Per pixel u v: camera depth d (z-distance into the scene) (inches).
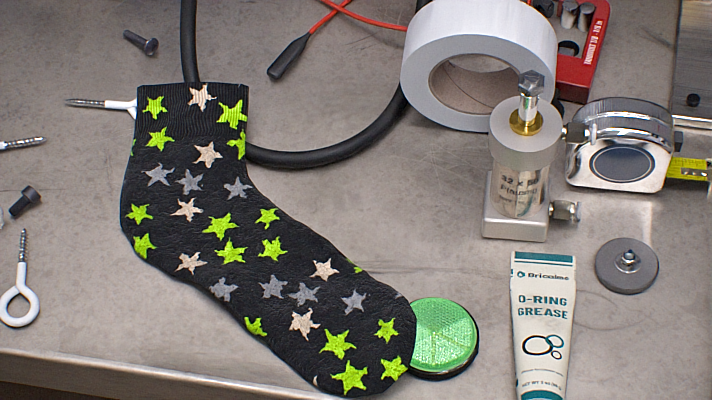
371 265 42.23
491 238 42.69
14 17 47.80
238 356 40.62
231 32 47.30
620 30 47.11
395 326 40.03
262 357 40.59
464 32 41.52
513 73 44.32
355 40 47.03
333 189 43.76
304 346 40.30
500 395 39.83
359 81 46.08
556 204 42.49
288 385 40.09
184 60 45.13
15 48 47.05
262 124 45.17
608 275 41.57
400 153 44.47
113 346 40.86
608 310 41.27
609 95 45.61
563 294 41.35
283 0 48.05
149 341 40.93
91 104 45.45
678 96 45.05
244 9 47.85
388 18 47.54
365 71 46.30
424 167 44.16
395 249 42.53
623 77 46.01
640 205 43.27
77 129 45.17
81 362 40.61
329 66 46.44
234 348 40.76
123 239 42.86
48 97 45.90
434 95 43.75
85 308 41.56
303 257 41.92
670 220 42.95
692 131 44.78
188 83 44.69
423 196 43.57
